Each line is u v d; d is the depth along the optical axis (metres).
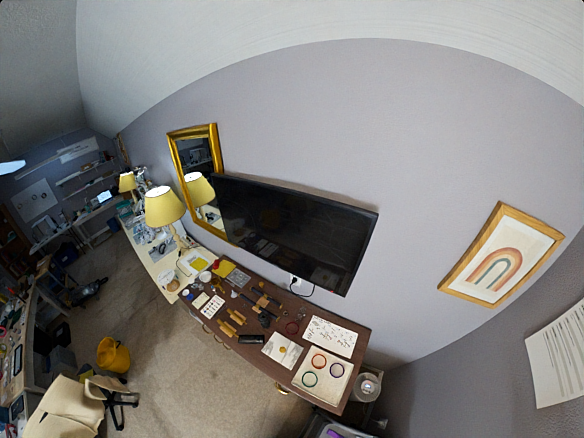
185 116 0.687
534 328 0.163
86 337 0.990
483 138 0.216
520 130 0.148
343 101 0.354
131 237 1.522
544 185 0.147
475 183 0.272
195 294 0.961
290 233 0.623
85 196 2.166
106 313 1.328
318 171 0.505
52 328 0.825
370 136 0.370
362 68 0.285
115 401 0.587
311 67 0.337
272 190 0.557
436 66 0.199
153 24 0.237
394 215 0.444
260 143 0.558
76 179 1.893
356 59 0.277
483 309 0.376
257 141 0.560
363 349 0.704
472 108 0.201
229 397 0.961
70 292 1.186
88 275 1.718
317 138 0.448
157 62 0.419
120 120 1.170
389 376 0.925
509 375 0.167
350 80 0.315
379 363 1.004
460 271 0.369
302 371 0.633
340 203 0.458
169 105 0.708
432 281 0.466
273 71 0.387
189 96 0.599
